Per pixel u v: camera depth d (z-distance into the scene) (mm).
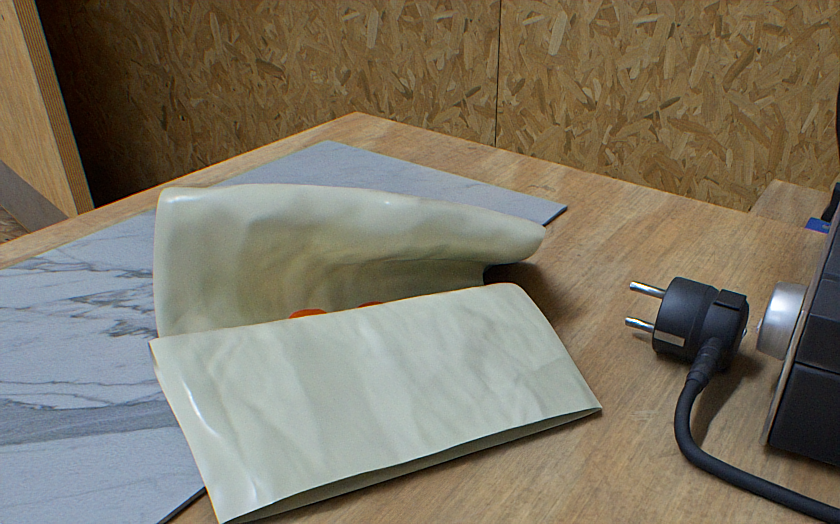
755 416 339
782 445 311
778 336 322
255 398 279
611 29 1486
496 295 343
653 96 1523
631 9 1453
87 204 1837
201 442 264
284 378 287
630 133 1581
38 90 1668
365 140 550
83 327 332
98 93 2087
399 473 283
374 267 360
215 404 273
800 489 304
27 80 1691
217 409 272
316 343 301
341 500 272
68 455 271
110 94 2073
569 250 447
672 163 1580
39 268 365
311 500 268
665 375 357
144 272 372
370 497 275
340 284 356
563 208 488
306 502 267
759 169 1519
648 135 1569
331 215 318
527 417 306
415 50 1666
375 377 300
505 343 326
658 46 1470
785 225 512
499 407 305
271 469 263
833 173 1470
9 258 374
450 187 493
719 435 325
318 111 1845
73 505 253
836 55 1363
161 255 307
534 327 336
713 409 340
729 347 344
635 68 1508
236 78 1886
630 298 410
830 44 1357
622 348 371
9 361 308
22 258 376
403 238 333
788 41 1380
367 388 296
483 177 520
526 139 1677
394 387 299
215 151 2037
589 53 1526
